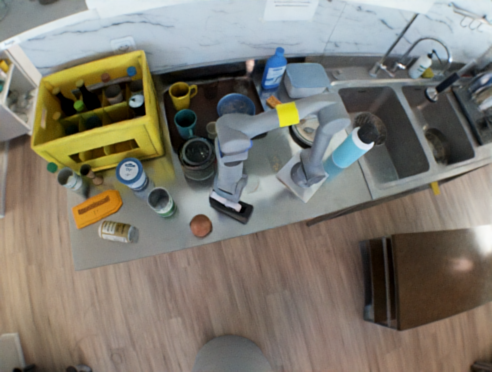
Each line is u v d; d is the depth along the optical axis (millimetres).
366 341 1623
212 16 770
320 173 833
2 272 1444
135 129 735
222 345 1300
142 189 905
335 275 1745
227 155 584
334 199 977
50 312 1433
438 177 1077
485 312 1769
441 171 1106
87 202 850
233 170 642
